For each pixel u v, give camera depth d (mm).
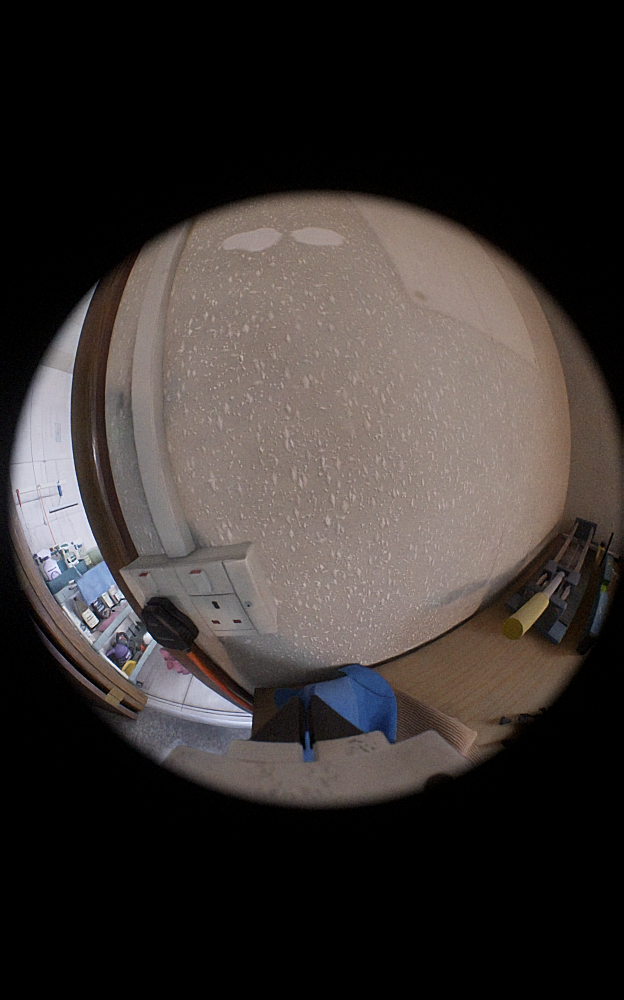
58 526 405
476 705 90
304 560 154
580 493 222
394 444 142
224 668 184
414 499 157
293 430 128
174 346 92
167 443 113
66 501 478
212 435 119
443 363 130
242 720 427
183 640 96
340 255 83
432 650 212
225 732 342
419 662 199
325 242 74
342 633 188
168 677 567
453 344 125
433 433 145
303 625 175
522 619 93
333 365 120
